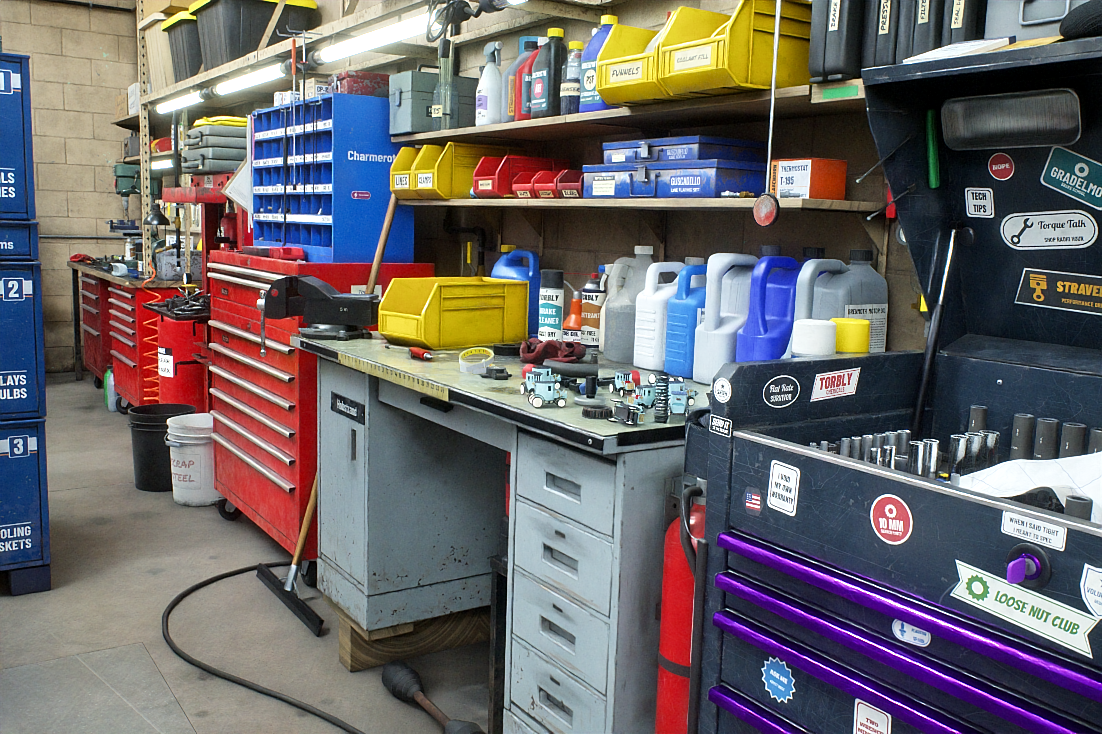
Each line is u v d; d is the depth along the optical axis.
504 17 3.313
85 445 5.497
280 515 3.537
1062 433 1.317
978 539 1.018
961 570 1.036
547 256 3.175
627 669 1.770
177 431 4.375
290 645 3.032
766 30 1.928
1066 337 1.437
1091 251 1.359
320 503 2.938
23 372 3.264
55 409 6.447
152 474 4.618
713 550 1.348
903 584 1.097
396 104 3.289
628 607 1.751
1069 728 0.931
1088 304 1.390
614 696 1.762
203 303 4.289
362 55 4.246
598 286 2.772
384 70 4.072
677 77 2.018
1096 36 1.203
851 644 1.133
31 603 3.290
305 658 2.947
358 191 3.376
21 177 3.184
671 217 2.668
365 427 2.622
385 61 4.032
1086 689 0.909
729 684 1.350
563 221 3.091
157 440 4.592
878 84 1.379
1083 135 1.308
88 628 3.108
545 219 3.173
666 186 2.236
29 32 7.449
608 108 2.433
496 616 2.435
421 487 2.721
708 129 2.531
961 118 1.426
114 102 7.834
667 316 2.350
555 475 1.919
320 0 4.605
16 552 3.326
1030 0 1.551
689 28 2.077
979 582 1.019
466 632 3.064
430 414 2.359
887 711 1.096
